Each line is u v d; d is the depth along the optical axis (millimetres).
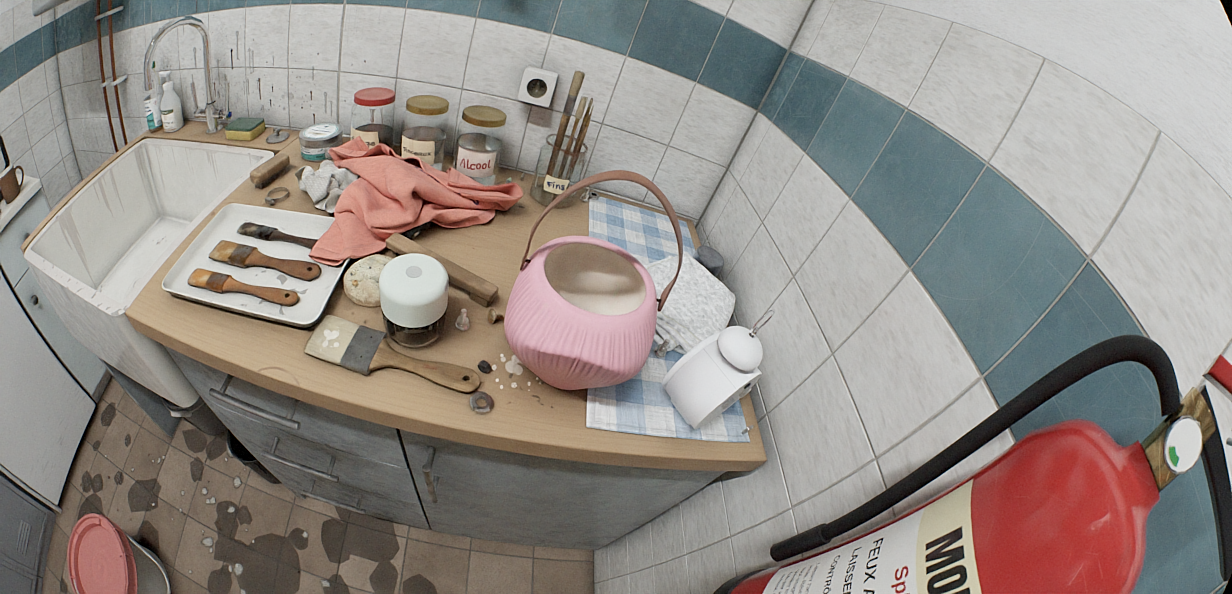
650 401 494
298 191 538
